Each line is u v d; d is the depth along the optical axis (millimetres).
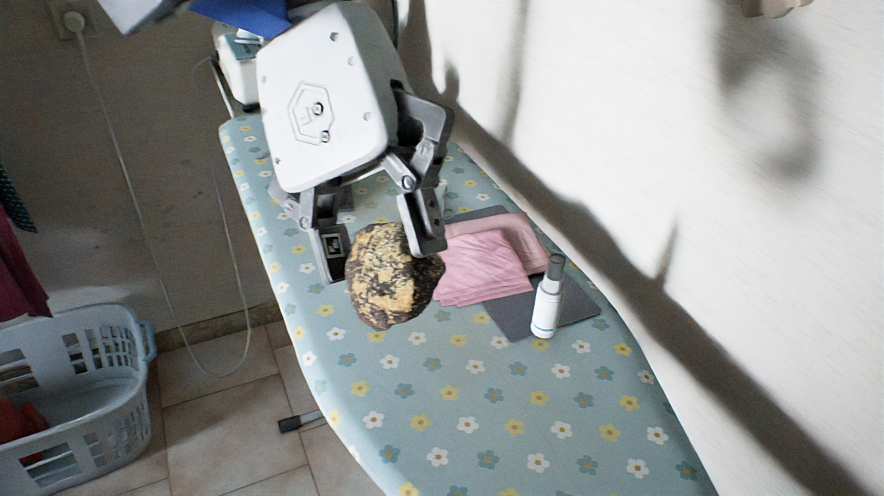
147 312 1775
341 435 632
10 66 1295
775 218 653
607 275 958
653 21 746
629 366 704
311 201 418
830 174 585
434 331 739
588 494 575
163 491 1510
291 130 399
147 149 1513
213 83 1490
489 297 784
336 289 795
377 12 1562
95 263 1623
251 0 352
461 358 706
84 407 1696
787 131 616
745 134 662
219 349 1886
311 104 385
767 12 587
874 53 524
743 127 663
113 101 1418
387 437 619
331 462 1586
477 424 634
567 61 923
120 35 1349
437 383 676
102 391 1742
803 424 682
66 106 1383
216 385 1775
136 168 1528
